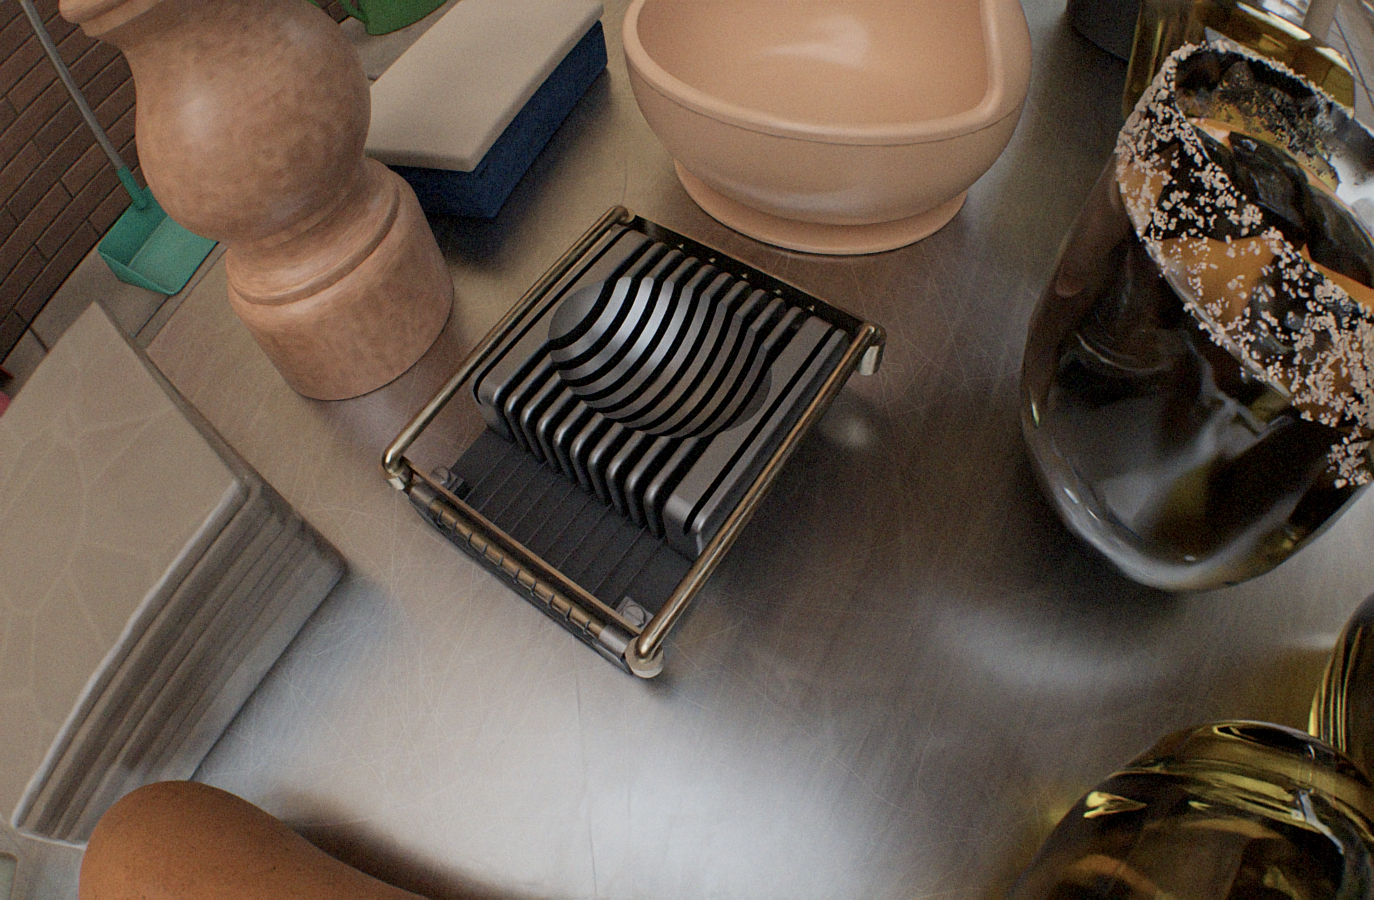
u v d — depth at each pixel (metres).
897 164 0.171
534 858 0.144
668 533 0.162
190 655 0.140
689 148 0.190
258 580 0.151
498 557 0.164
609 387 0.180
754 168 0.181
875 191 0.179
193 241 1.096
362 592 0.176
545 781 0.153
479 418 0.197
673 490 0.155
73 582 0.128
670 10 0.219
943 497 0.176
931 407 0.188
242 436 0.202
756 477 0.156
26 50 0.793
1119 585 0.161
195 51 0.113
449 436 0.195
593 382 0.183
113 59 0.990
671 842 0.145
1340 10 1.513
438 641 0.169
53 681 0.117
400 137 0.215
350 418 0.201
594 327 0.184
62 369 0.160
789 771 0.150
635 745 0.155
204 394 0.212
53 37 0.833
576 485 0.177
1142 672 0.150
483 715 0.160
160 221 1.135
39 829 0.107
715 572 0.172
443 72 0.232
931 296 0.205
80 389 0.155
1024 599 0.162
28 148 0.910
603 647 0.154
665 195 0.232
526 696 0.162
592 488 0.176
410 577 0.177
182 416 0.146
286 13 0.125
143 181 1.207
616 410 0.178
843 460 0.183
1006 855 0.135
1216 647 0.150
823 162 0.172
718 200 0.224
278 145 0.134
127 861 0.093
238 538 0.140
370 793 0.152
